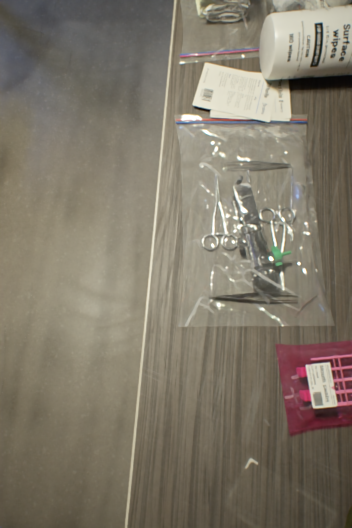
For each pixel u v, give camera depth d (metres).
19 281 1.394
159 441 0.583
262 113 0.705
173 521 0.558
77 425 1.281
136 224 1.448
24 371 1.321
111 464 1.253
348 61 0.667
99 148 1.521
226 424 0.589
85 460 1.256
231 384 0.603
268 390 0.601
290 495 0.567
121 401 1.299
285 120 0.702
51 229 1.441
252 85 0.725
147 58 1.621
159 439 0.584
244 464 0.576
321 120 0.714
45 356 1.333
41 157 1.511
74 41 1.639
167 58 1.621
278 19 0.645
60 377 1.317
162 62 1.616
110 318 1.365
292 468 0.575
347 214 0.671
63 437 1.272
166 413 0.593
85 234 1.437
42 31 1.650
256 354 0.614
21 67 1.608
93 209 1.461
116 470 1.249
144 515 0.560
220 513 0.561
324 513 0.561
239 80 0.728
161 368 0.609
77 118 1.552
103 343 1.344
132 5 1.685
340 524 0.558
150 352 0.614
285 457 0.579
